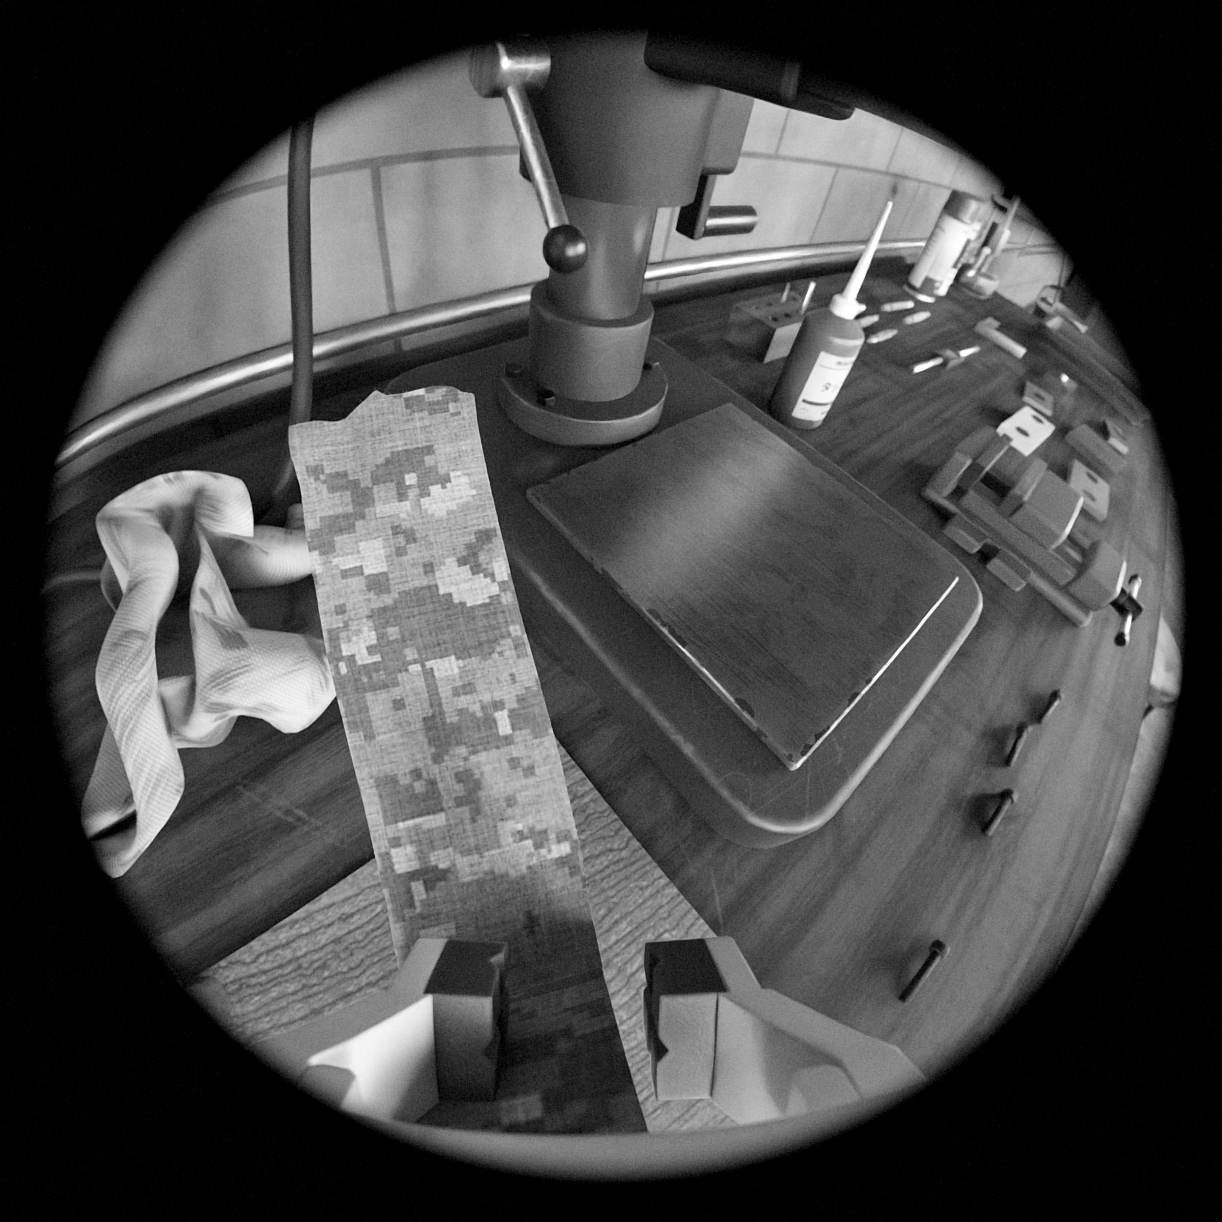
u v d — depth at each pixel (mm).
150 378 380
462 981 65
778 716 261
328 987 206
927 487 490
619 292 319
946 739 337
